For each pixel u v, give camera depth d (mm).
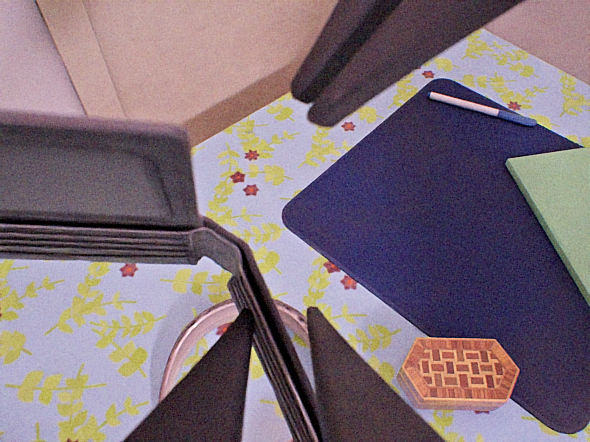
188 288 500
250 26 744
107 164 79
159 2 615
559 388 442
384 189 575
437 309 486
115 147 71
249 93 839
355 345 467
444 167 596
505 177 588
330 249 526
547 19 1145
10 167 81
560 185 568
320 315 159
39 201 101
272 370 174
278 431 421
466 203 564
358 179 583
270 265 517
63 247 169
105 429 420
